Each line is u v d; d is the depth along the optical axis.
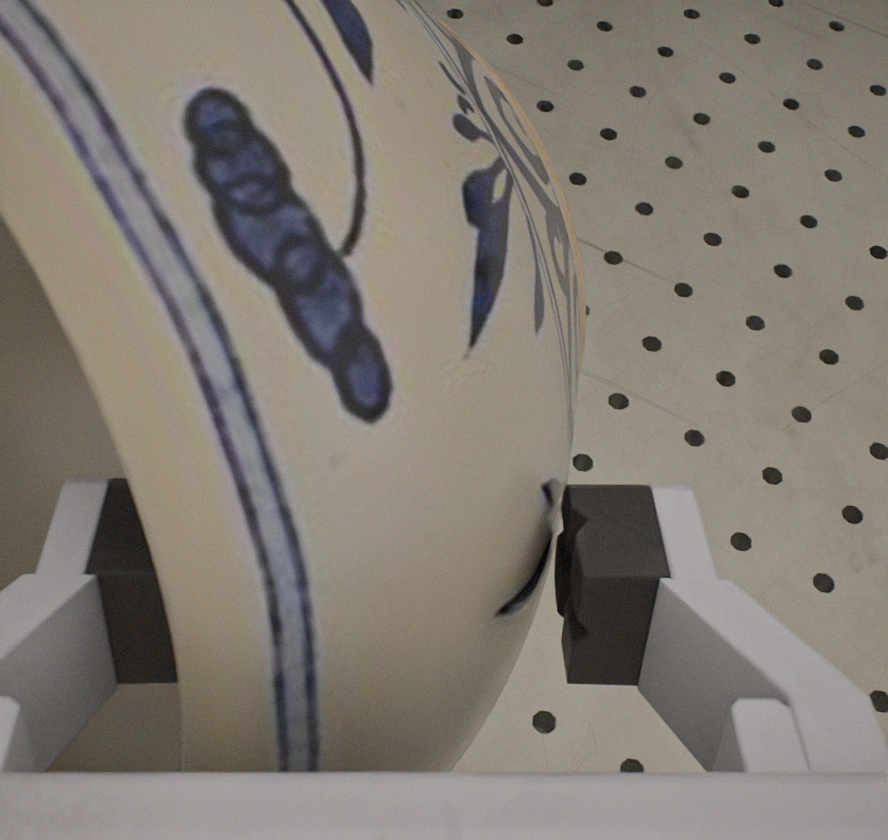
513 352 0.134
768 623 0.129
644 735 0.328
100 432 0.243
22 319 0.238
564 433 0.153
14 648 0.123
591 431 0.377
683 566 0.136
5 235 0.232
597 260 0.414
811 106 0.461
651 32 0.476
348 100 0.122
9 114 0.113
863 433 0.384
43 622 0.126
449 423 0.124
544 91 0.455
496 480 0.131
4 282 0.235
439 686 0.134
